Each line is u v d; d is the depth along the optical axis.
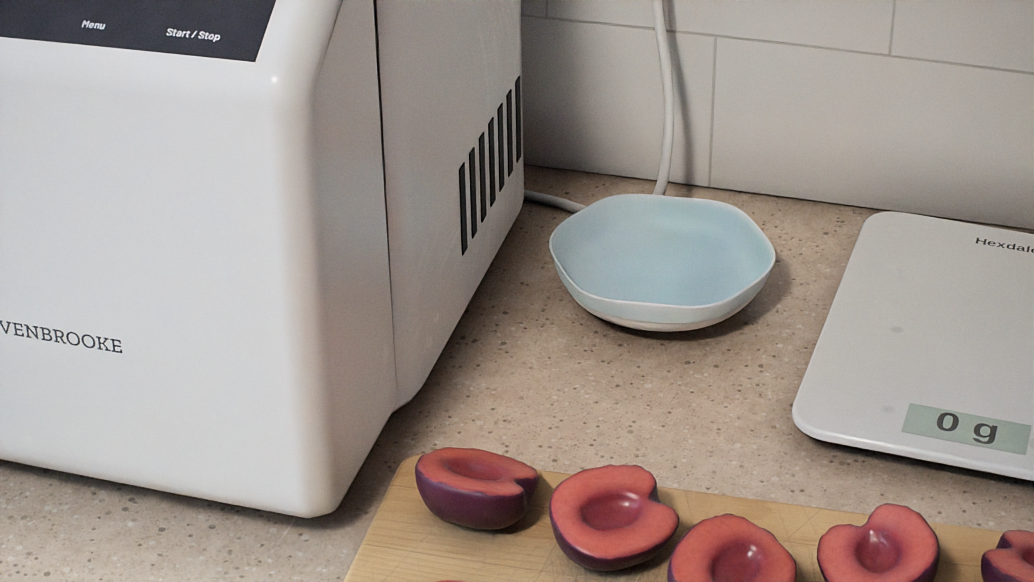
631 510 0.772
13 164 0.750
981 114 1.013
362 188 0.782
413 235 0.850
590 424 0.894
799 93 1.038
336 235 0.758
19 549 0.819
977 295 0.953
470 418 0.900
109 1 0.728
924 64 1.007
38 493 0.854
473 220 0.944
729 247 1.001
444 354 0.947
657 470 0.863
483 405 0.909
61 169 0.744
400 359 0.871
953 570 0.764
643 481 0.778
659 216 1.020
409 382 0.883
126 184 0.739
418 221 0.853
